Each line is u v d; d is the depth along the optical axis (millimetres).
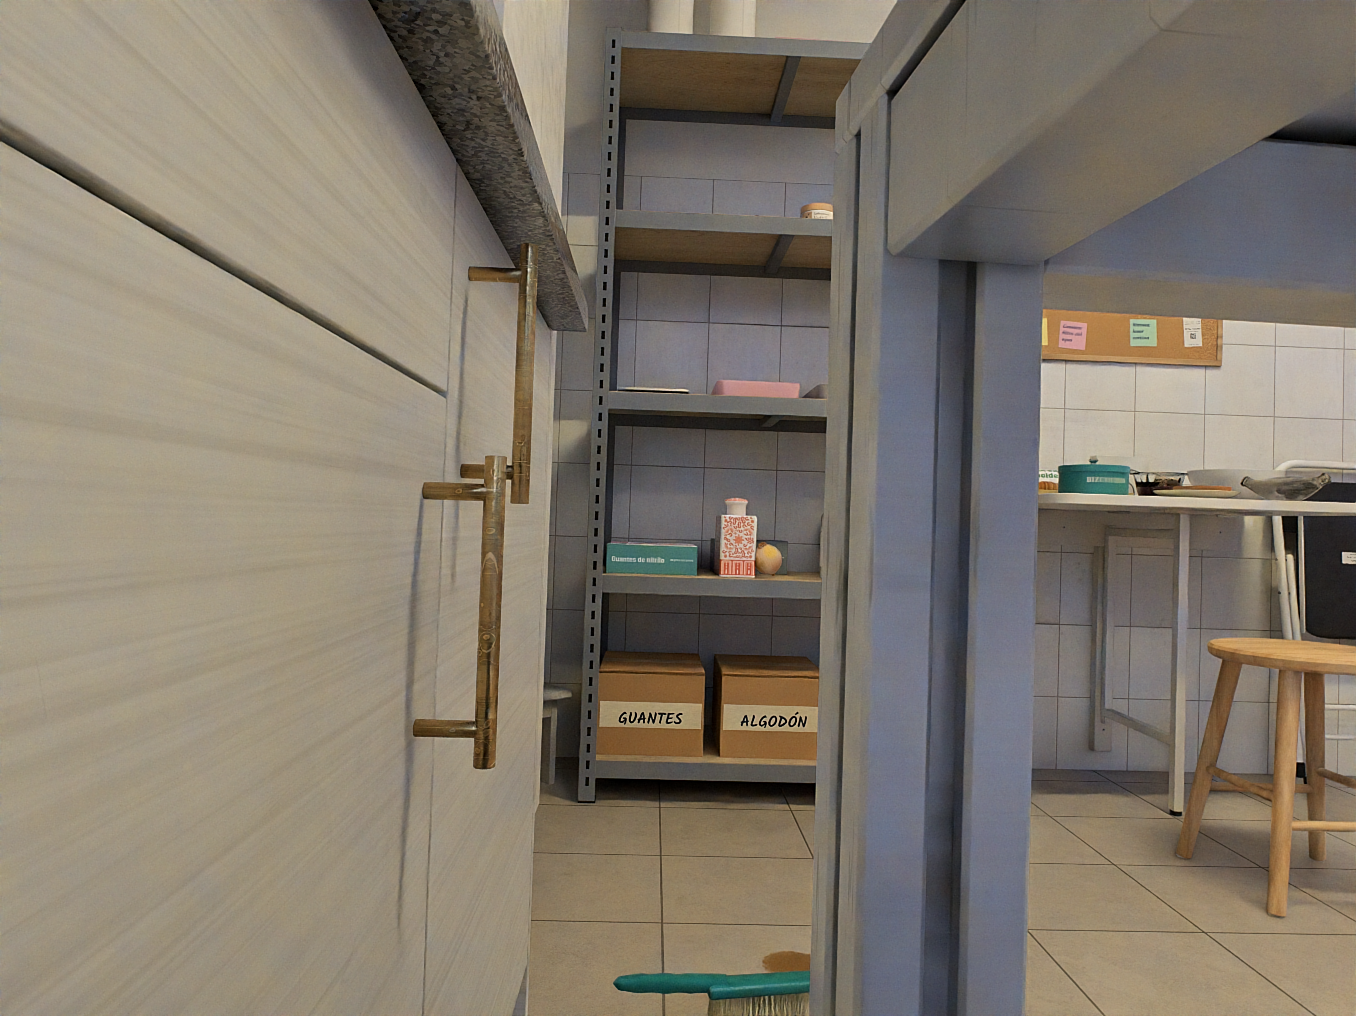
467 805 651
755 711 2167
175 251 236
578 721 2500
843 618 227
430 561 518
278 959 319
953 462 213
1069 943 1466
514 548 832
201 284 250
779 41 2162
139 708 226
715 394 2258
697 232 2265
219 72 255
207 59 248
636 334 2530
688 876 1692
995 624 206
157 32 224
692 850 1826
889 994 202
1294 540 2578
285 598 314
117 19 207
